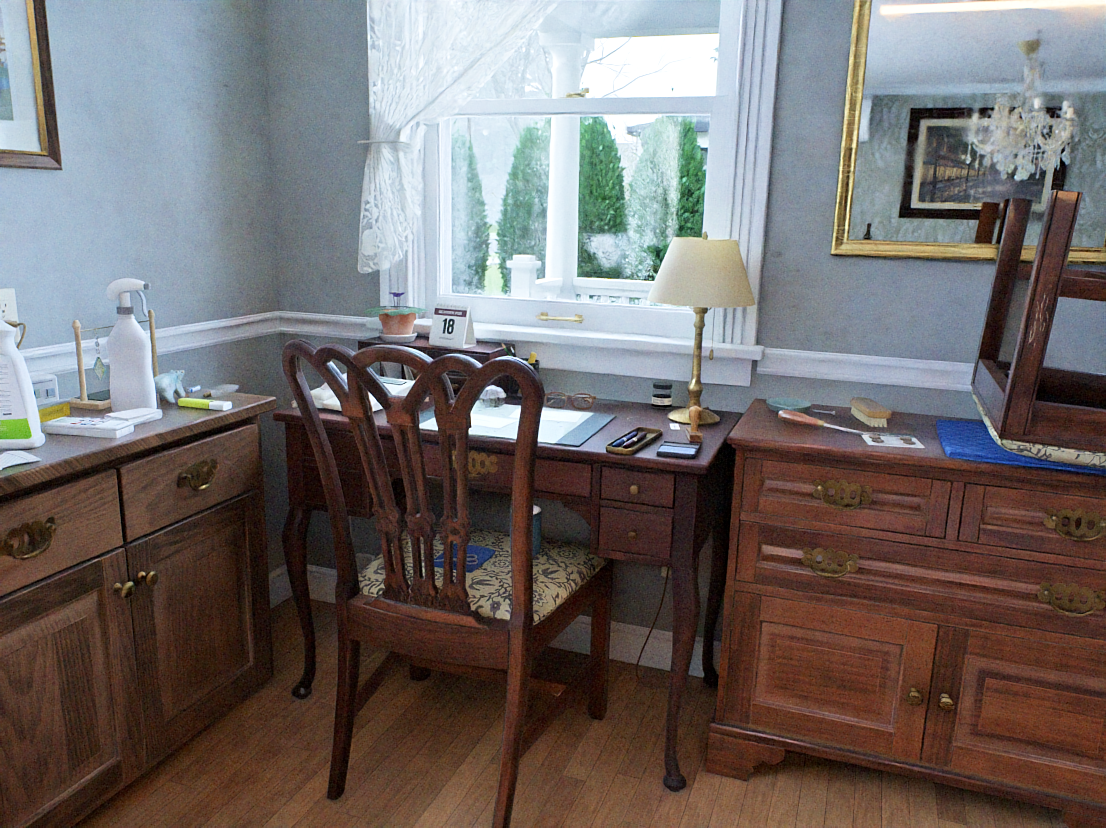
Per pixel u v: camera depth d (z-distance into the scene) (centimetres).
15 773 153.2
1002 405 154.3
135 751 179.0
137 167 210.7
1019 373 149.0
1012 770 178.3
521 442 157.2
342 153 247.5
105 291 205.7
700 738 214.0
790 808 189.6
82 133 195.4
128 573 172.6
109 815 181.7
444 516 169.2
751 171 209.2
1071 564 166.5
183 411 189.7
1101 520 162.9
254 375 258.8
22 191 183.3
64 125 191.0
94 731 168.7
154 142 214.8
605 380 235.0
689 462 176.0
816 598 184.8
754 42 203.9
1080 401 187.9
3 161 175.6
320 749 205.6
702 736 214.8
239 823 180.4
